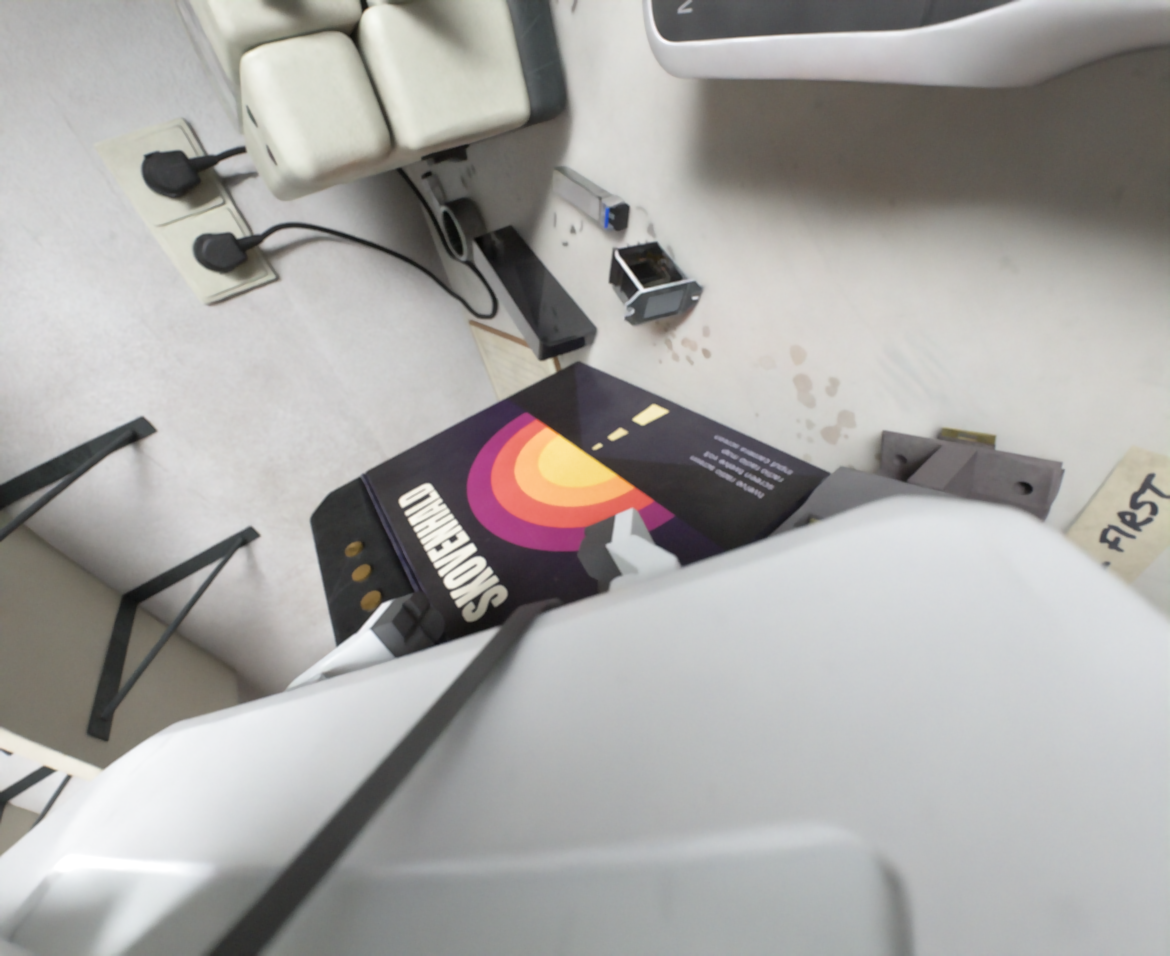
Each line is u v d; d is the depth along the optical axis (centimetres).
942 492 13.2
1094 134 9.0
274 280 45.6
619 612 6.1
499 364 53.9
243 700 66.6
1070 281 10.8
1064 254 10.6
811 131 14.2
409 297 54.4
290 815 5.6
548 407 31.9
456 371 62.6
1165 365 9.9
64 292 36.4
